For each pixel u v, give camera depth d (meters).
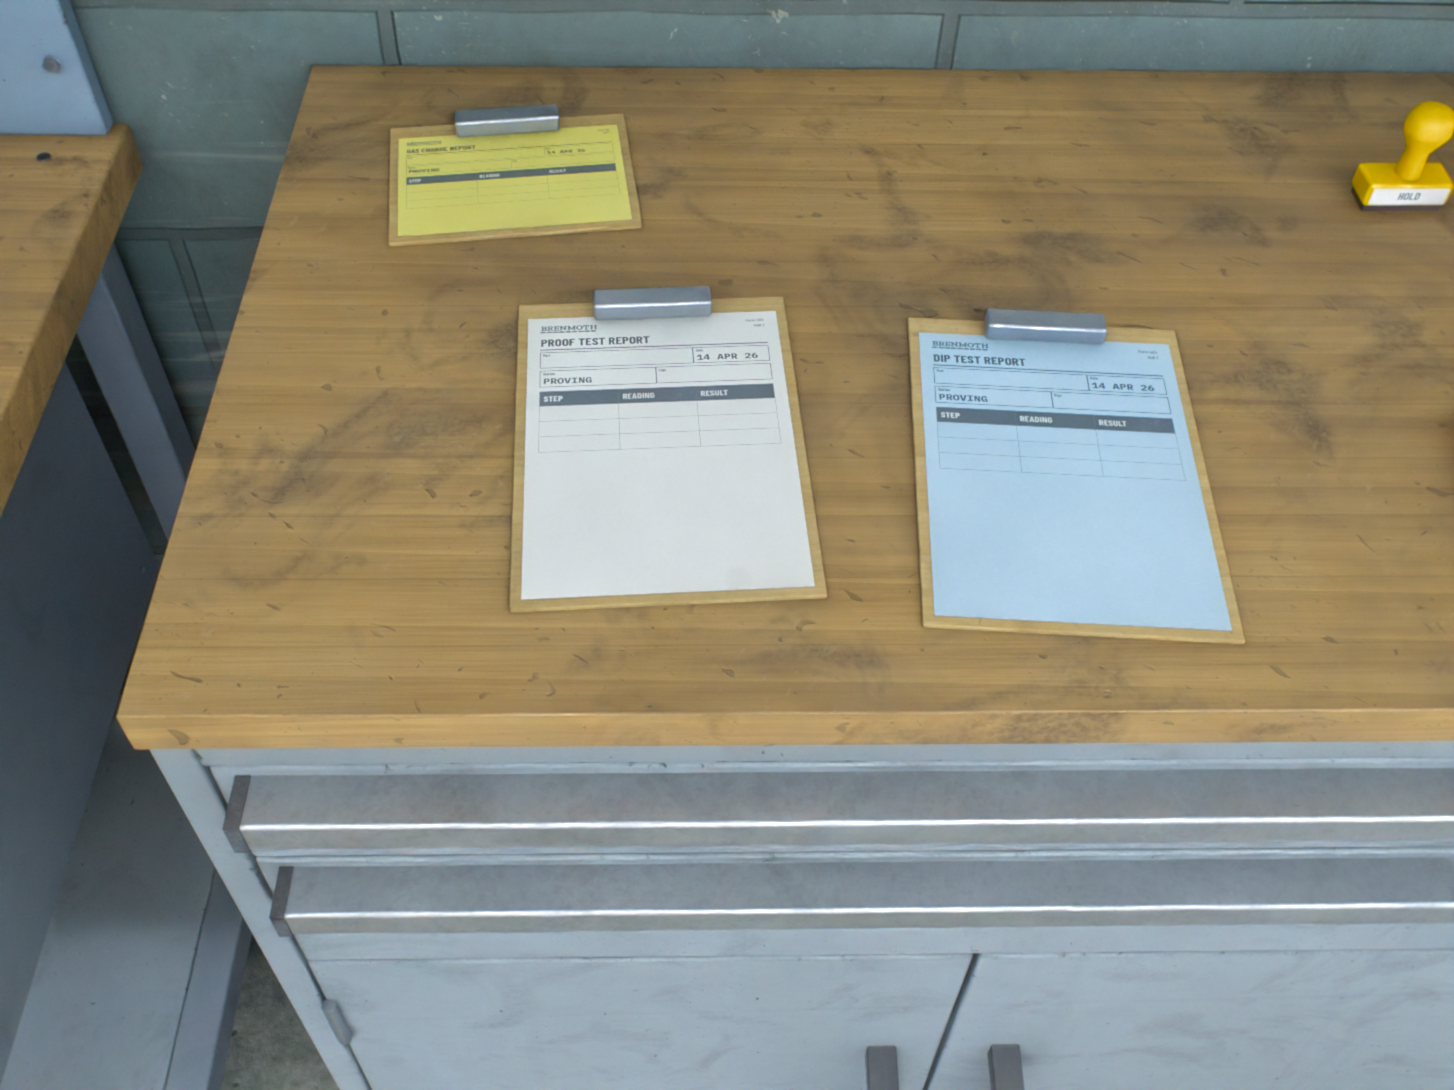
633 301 0.833
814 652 0.692
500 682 0.677
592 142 0.954
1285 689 0.683
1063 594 0.714
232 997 1.378
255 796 0.704
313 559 0.723
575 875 0.788
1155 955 0.906
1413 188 0.912
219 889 1.431
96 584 1.162
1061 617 0.705
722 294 0.862
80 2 0.977
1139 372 0.820
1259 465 0.779
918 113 0.990
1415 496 0.766
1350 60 1.030
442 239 0.886
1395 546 0.743
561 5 0.985
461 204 0.908
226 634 0.692
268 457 0.768
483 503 0.750
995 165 0.952
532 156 0.943
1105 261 0.889
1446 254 0.900
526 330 0.833
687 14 0.992
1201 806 0.711
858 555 0.732
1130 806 0.710
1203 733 0.690
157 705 0.665
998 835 0.712
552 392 0.800
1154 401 0.804
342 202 0.913
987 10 0.994
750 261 0.882
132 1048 1.327
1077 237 0.904
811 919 0.784
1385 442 0.792
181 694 0.669
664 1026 0.983
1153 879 0.794
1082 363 0.824
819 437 0.786
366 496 0.752
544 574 0.716
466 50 1.011
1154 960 0.911
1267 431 0.796
